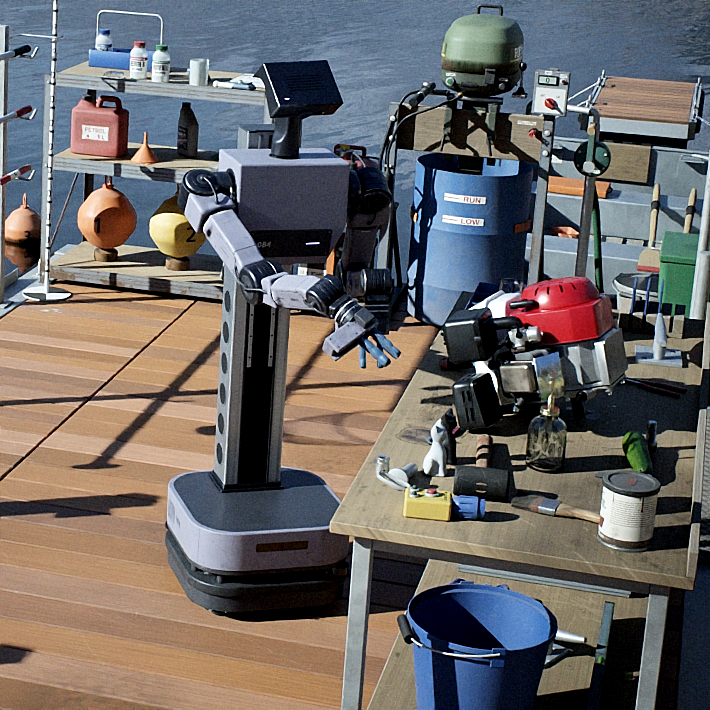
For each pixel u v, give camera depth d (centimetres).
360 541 337.8
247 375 478.2
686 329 465.5
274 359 478.8
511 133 696.9
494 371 392.6
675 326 456.9
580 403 393.2
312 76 444.2
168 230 761.3
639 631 415.9
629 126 1288.4
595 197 711.9
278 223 447.3
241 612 472.5
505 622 372.4
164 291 752.3
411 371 673.7
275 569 464.0
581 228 706.1
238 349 475.6
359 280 458.5
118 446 585.2
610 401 407.4
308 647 455.1
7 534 514.1
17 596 475.9
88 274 760.6
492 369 383.6
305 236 450.2
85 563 497.5
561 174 1184.8
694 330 464.9
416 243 728.9
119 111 763.5
